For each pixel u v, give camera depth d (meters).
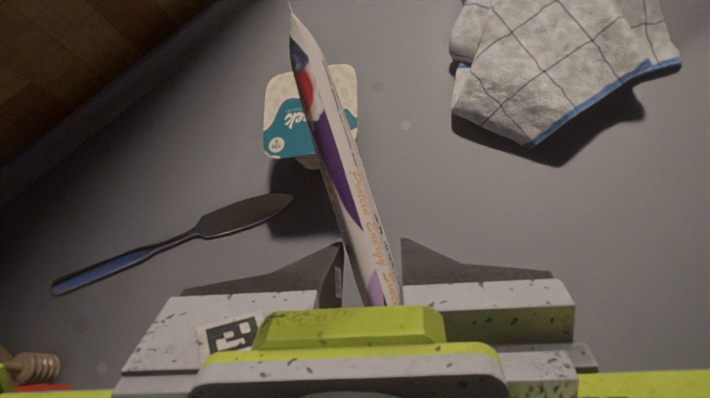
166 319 0.127
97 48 0.435
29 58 0.408
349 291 0.355
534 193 0.347
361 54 0.415
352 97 0.343
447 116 0.380
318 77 0.177
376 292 0.173
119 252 0.408
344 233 0.181
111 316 0.391
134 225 0.413
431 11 0.412
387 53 0.409
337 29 0.428
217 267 0.384
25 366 0.365
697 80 0.346
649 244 0.320
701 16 0.359
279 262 0.374
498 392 0.087
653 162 0.335
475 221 0.350
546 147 0.355
